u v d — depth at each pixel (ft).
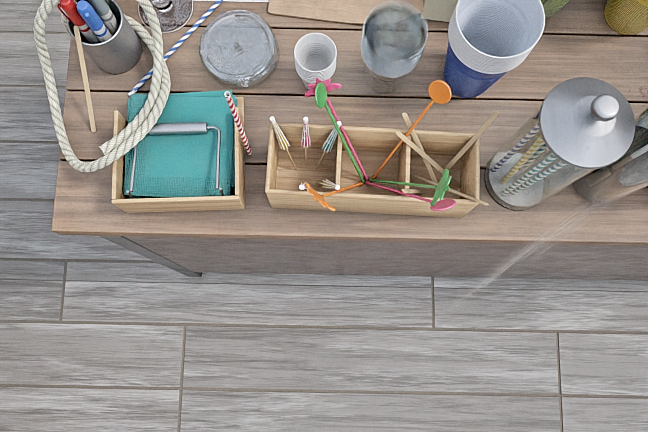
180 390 4.844
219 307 4.959
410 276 5.019
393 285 5.005
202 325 4.938
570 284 5.019
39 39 2.371
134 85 2.696
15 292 4.965
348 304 4.973
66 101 2.679
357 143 2.534
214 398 4.830
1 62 5.325
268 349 4.902
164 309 4.952
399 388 4.856
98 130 2.656
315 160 2.620
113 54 2.530
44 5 2.249
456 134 2.376
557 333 4.952
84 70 2.491
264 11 2.766
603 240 2.589
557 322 4.961
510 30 2.432
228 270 4.482
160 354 4.888
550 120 1.904
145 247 3.370
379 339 4.924
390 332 4.935
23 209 5.090
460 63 2.357
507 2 2.339
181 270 4.511
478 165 2.354
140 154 2.501
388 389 4.854
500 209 2.609
